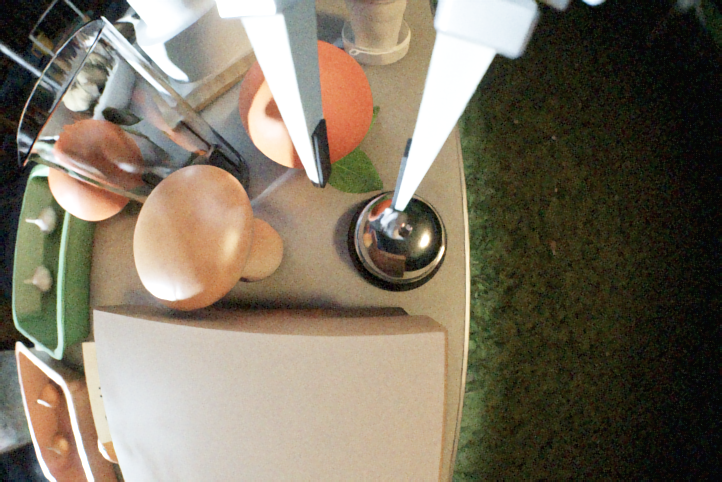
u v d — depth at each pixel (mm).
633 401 694
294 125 81
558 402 756
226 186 114
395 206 110
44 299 230
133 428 92
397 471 83
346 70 142
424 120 63
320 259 217
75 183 137
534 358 803
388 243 170
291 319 124
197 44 200
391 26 205
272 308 208
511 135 952
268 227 185
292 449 88
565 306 823
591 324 797
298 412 91
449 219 215
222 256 106
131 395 95
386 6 177
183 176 113
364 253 183
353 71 147
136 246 106
